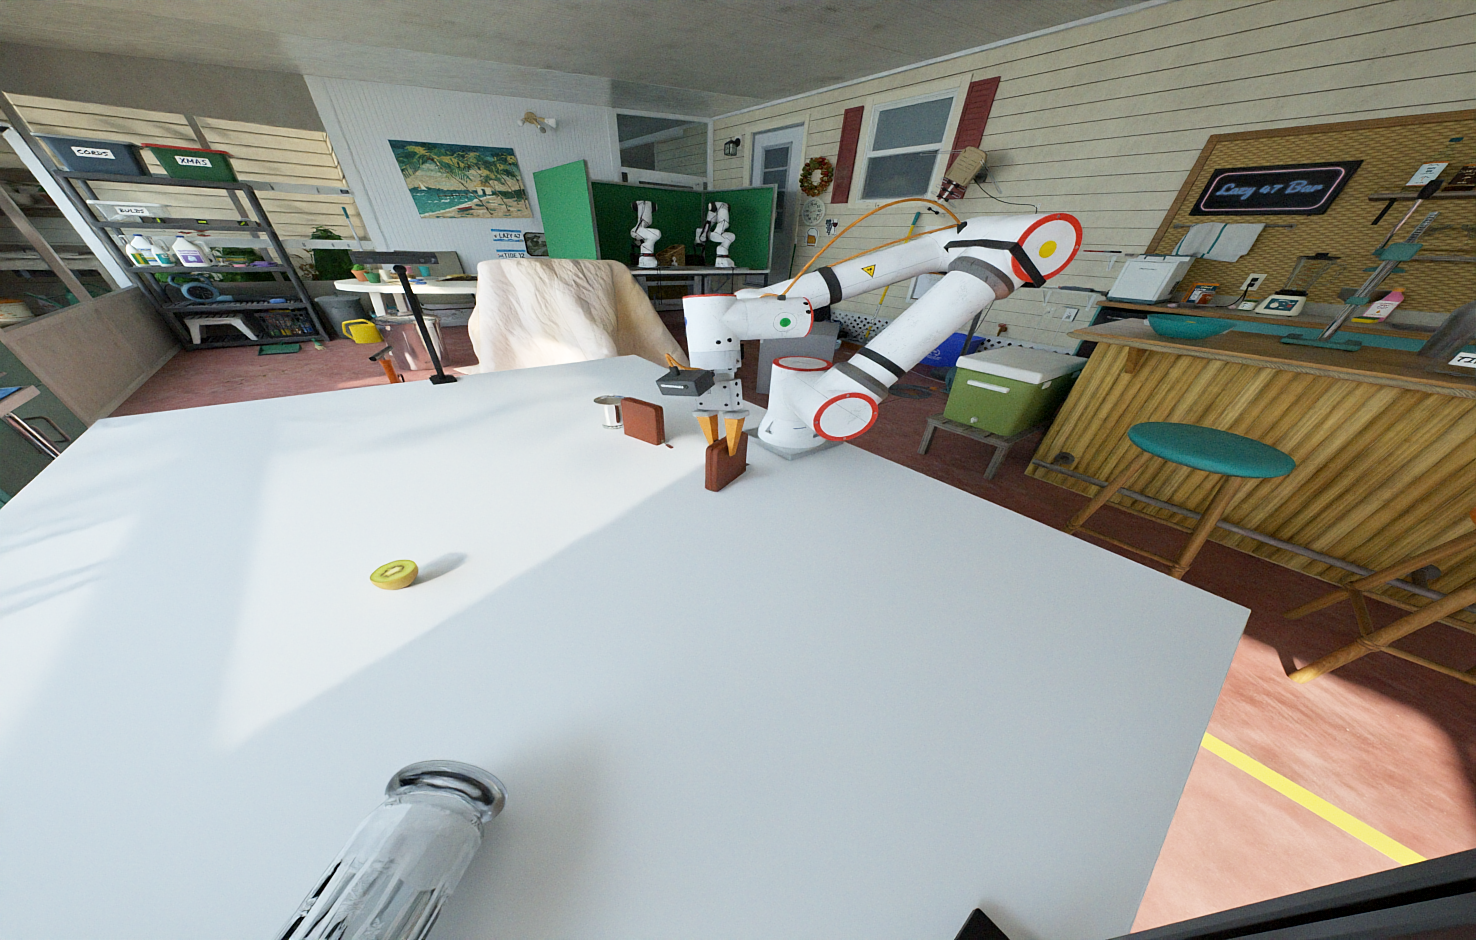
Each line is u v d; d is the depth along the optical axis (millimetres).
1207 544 1725
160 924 281
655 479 817
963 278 691
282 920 284
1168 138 2771
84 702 407
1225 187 2620
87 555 581
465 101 4172
